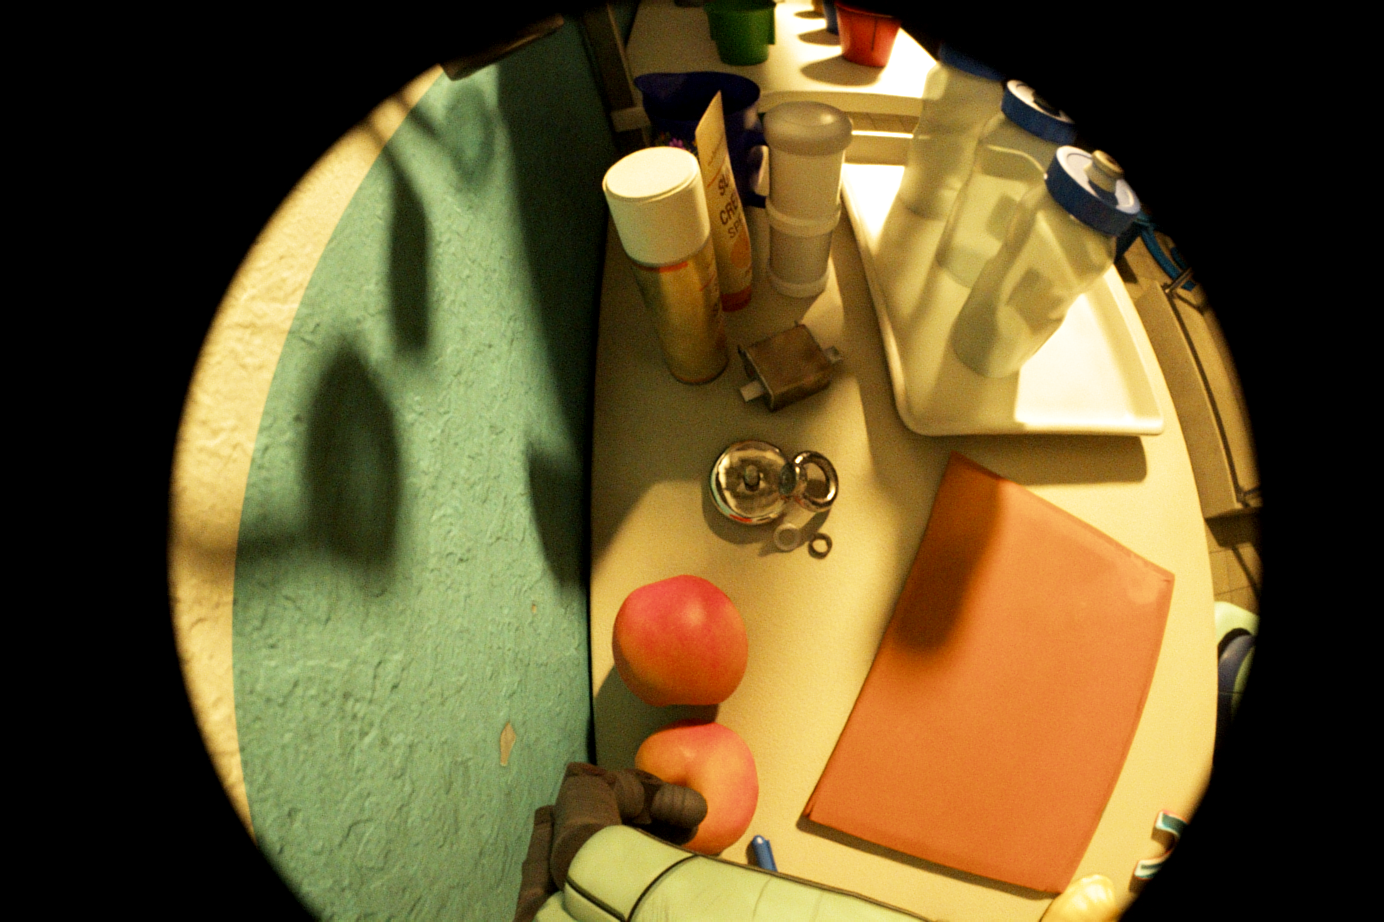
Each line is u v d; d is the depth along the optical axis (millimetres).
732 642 232
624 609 240
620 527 316
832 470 293
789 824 266
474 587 186
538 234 248
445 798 144
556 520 279
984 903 235
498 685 196
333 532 109
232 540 73
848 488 303
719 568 303
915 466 300
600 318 353
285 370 88
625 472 323
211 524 66
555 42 222
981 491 282
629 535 314
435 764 143
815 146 195
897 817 250
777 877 57
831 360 305
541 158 239
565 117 269
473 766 166
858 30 300
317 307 96
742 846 266
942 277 323
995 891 236
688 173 164
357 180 97
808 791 269
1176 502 268
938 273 324
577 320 324
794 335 297
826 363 290
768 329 332
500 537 211
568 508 299
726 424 321
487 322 198
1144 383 265
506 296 215
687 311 244
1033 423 266
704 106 290
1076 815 230
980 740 252
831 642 286
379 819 108
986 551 273
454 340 172
